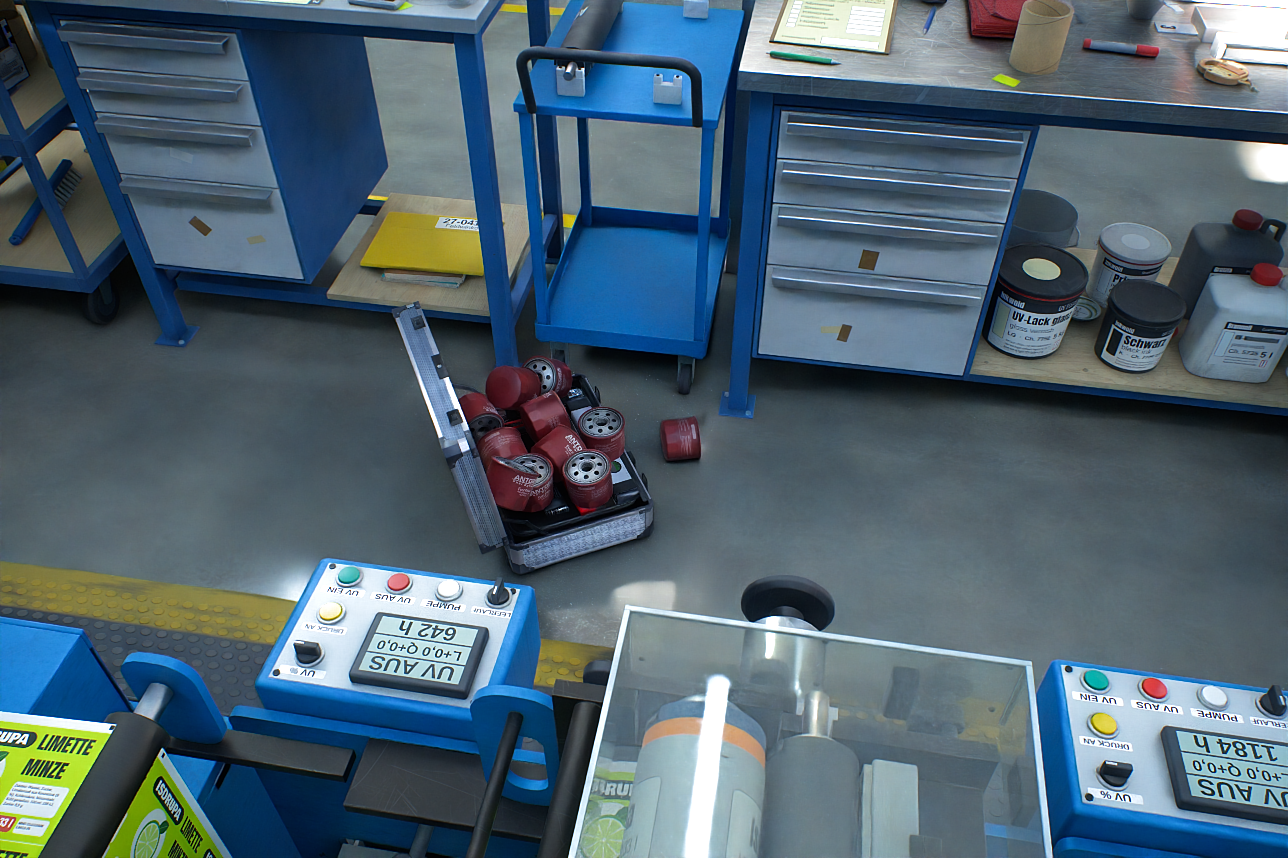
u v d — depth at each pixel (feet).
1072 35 6.690
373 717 3.539
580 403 7.890
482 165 7.360
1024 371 7.981
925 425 8.384
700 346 8.178
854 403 8.567
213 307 9.463
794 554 7.440
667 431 7.892
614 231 9.508
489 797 2.792
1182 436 8.300
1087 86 6.189
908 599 7.162
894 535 7.567
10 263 8.820
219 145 7.605
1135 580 7.281
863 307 7.565
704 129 6.923
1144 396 7.972
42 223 9.251
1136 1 6.755
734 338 7.972
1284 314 7.447
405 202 9.656
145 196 8.047
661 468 8.040
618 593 7.194
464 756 3.489
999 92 6.163
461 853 4.094
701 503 7.784
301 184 8.043
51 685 3.500
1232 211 10.620
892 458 8.121
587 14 7.317
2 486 7.894
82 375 8.797
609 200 10.747
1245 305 7.484
